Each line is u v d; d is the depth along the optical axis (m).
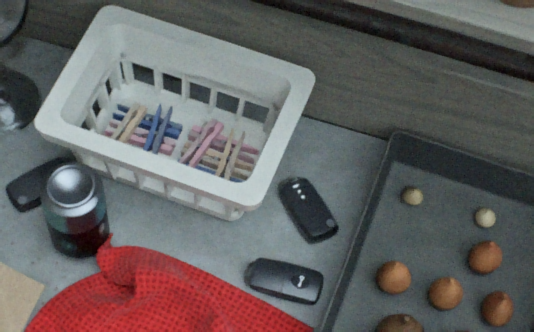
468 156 1.128
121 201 1.139
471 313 1.089
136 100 1.195
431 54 1.075
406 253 1.120
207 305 1.054
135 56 1.157
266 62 1.111
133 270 1.057
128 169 1.060
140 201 1.140
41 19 1.204
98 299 1.062
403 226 1.135
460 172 1.151
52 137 1.060
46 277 1.092
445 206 1.149
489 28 0.869
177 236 1.122
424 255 1.120
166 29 1.126
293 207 1.126
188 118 1.186
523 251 1.127
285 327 1.074
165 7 1.120
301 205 1.128
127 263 1.075
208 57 1.120
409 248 1.123
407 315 1.038
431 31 1.109
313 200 1.132
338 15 1.134
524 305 1.096
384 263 1.091
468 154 1.127
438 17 0.877
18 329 1.058
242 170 1.157
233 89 1.142
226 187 1.037
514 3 0.874
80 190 1.034
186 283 1.056
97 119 1.164
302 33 1.087
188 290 1.054
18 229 1.117
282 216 1.139
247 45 1.130
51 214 1.023
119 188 1.146
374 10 1.109
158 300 1.066
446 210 1.147
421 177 1.166
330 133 1.191
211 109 1.170
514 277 1.111
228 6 1.094
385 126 1.171
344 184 1.161
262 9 1.093
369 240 1.126
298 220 1.121
